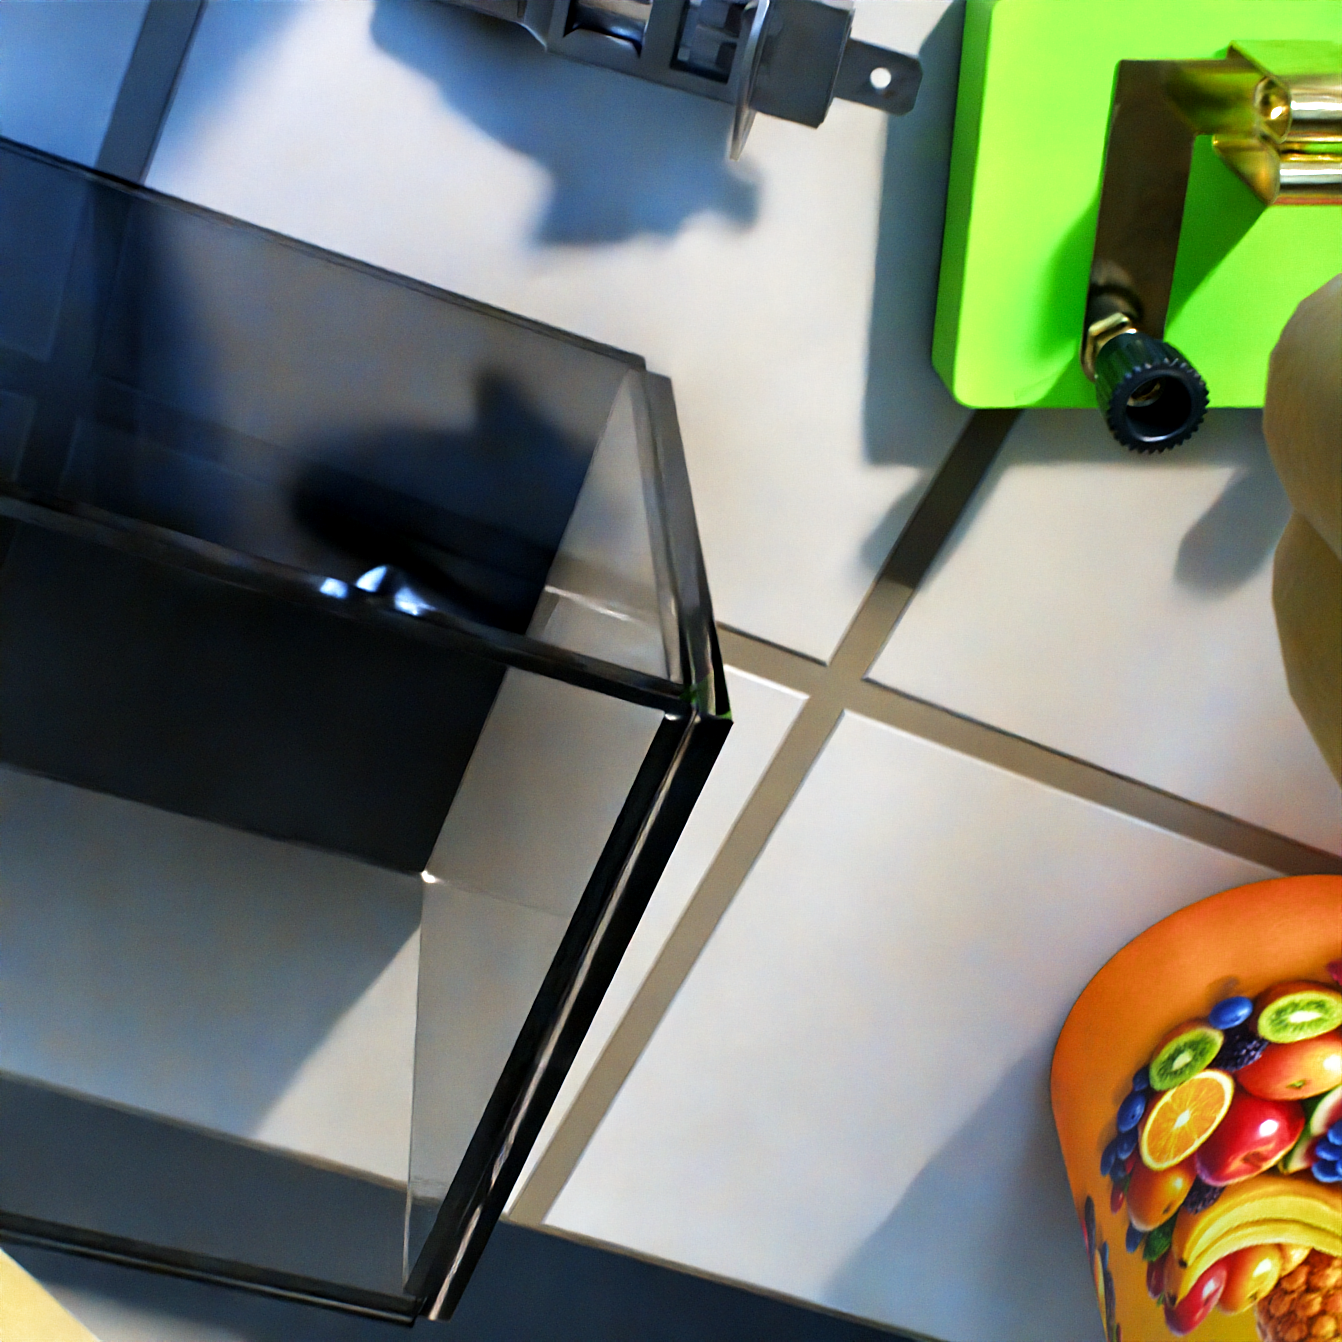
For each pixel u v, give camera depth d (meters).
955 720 0.267
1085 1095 0.279
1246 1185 0.241
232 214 0.227
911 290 0.237
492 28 0.219
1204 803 0.276
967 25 0.220
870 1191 0.307
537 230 0.231
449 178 0.227
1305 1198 0.234
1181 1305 0.239
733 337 0.239
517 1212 0.305
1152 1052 0.268
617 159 0.227
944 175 0.231
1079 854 0.279
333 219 0.228
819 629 0.259
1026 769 0.271
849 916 0.281
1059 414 0.246
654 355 0.239
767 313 0.237
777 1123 0.299
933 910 0.282
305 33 0.218
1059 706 0.267
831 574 0.255
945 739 0.268
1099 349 0.228
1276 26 0.215
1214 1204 0.243
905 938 0.284
